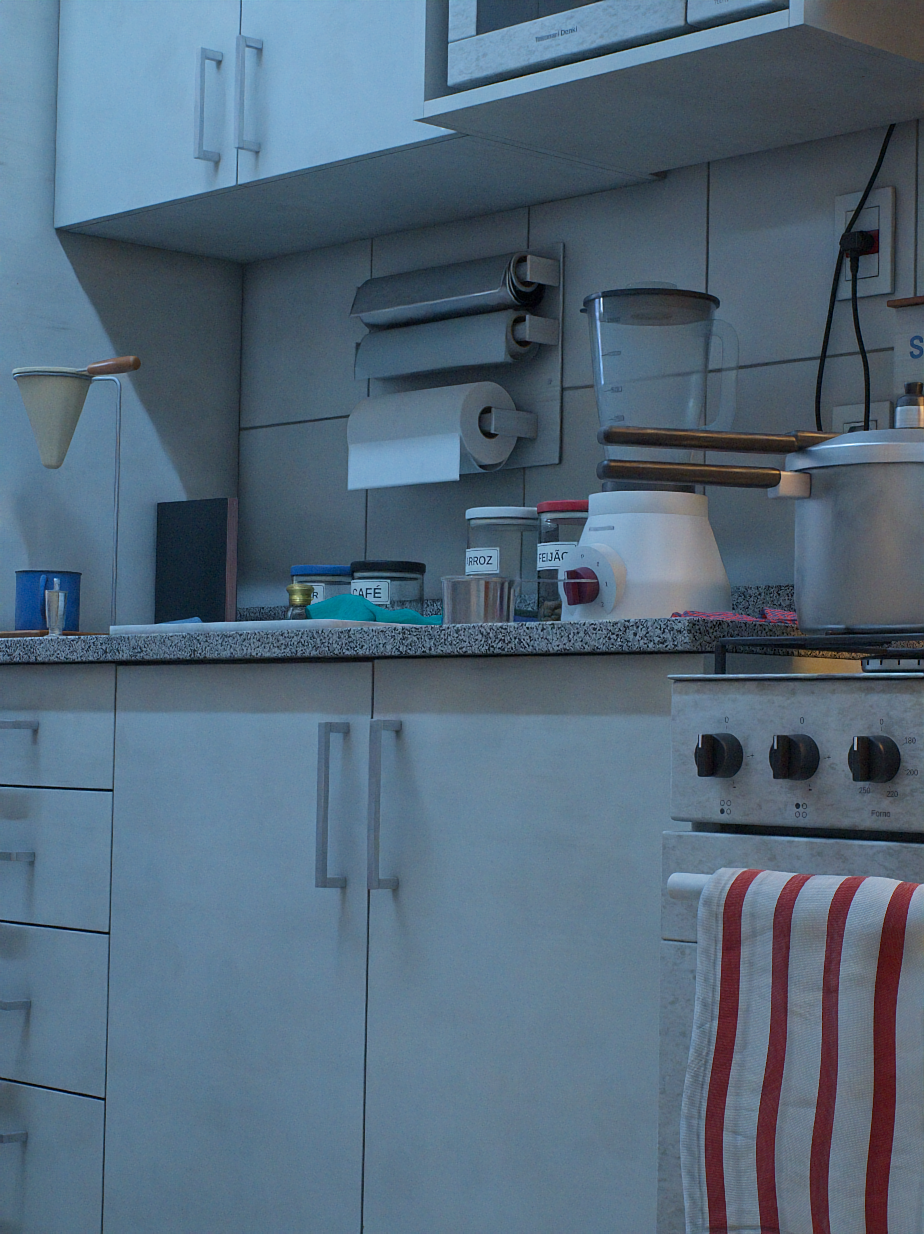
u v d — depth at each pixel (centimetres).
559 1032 235.7
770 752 202.8
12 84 335.6
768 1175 193.2
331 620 265.2
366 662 258.2
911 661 210.3
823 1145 189.7
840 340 282.5
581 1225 232.5
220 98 313.6
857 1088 187.6
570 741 236.5
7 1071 302.3
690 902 209.5
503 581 253.6
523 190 310.5
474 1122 243.4
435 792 249.7
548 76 261.3
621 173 300.2
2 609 332.6
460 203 318.7
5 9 335.1
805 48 245.1
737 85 259.3
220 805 274.7
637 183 305.4
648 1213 226.6
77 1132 291.2
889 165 278.7
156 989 281.5
